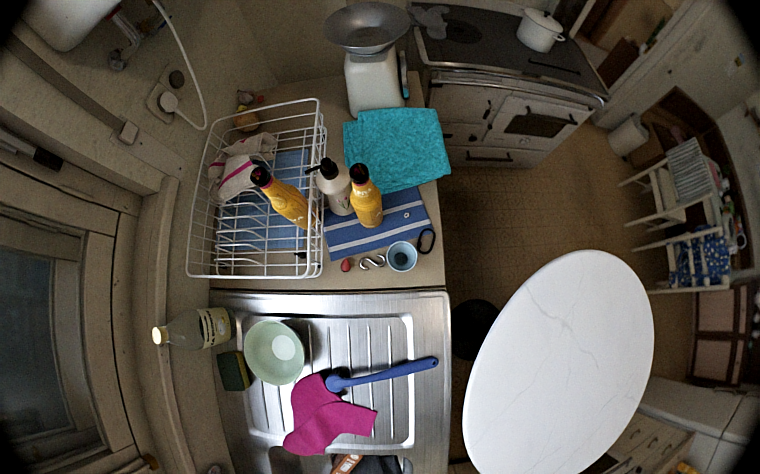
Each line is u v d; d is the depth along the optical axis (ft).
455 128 3.354
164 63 1.003
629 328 1.327
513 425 1.277
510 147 3.867
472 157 3.970
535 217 4.590
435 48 2.236
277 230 1.770
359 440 1.430
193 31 1.163
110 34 0.467
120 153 0.840
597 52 5.879
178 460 0.818
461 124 3.261
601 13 4.443
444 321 1.569
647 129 3.524
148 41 0.781
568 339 1.378
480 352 1.432
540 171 4.796
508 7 2.314
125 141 0.836
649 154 3.922
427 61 2.171
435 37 2.276
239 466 1.352
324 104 1.996
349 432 1.436
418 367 1.465
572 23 1.942
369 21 1.356
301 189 1.827
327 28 1.226
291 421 1.477
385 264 1.683
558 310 1.431
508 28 2.343
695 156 1.843
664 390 2.423
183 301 1.403
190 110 1.412
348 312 1.616
